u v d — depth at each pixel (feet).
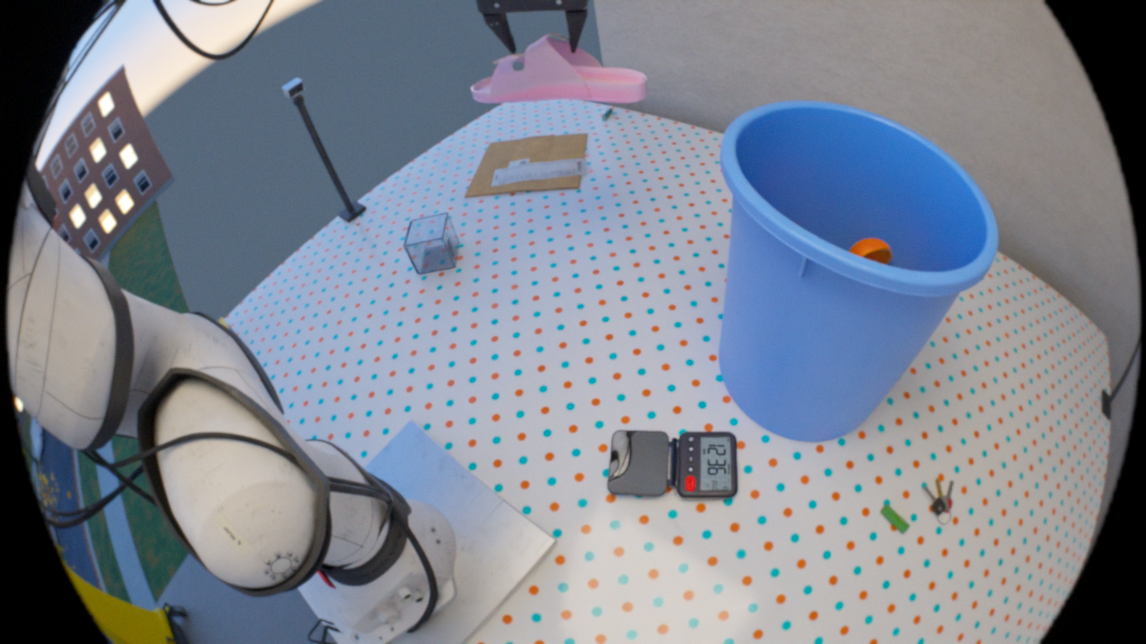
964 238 1.173
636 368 2.144
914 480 1.522
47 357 0.304
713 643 1.315
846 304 1.105
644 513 1.702
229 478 0.584
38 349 0.279
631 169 3.196
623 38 3.754
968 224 1.142
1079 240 1.782
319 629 3.338
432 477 1.865
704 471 1.716
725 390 1.996
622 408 2.022
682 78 3.727
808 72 2.926
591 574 1.570
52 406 0.316
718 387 2.012
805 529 1.527
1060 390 1.475
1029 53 1.334
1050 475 1.223
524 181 3.235
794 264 1.159
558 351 2.270
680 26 3.325
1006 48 1.510
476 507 1.757
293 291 2.930
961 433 1.580
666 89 3.924
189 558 3.777
